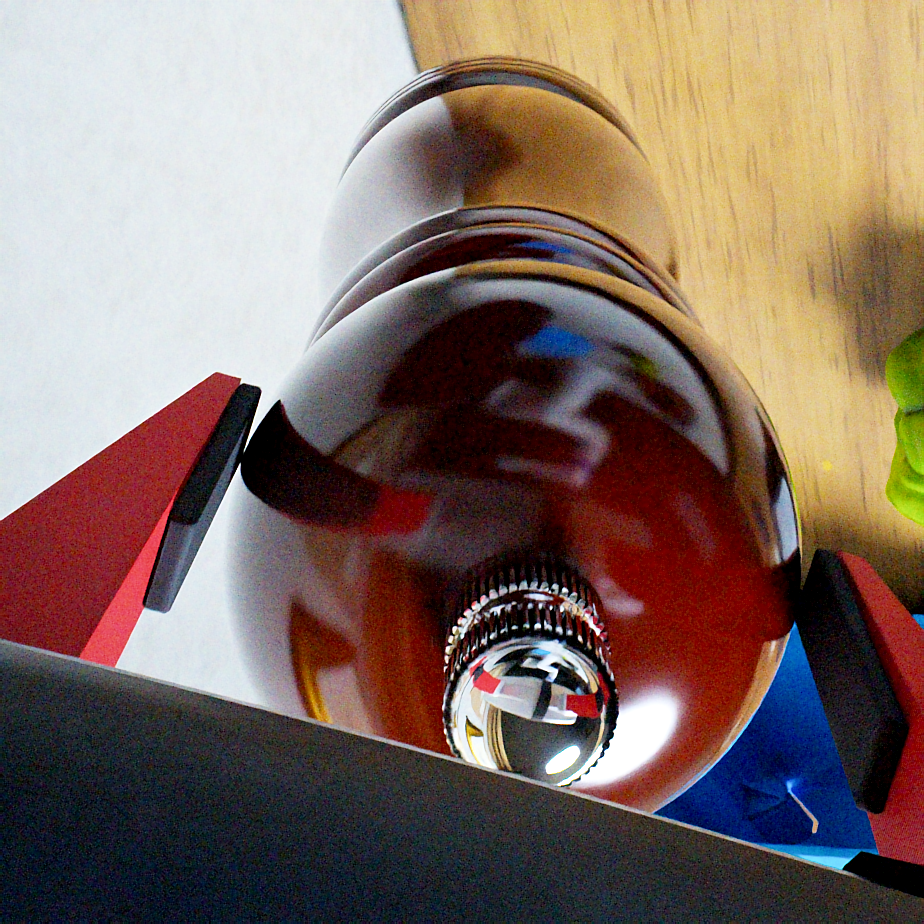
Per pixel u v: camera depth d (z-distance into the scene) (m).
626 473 0.151
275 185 0.366
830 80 0.363
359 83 0.392
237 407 0.158
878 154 0.370
